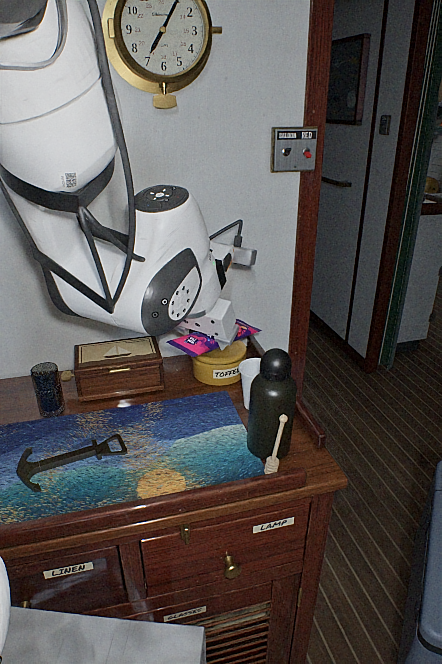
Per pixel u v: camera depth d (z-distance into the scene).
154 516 0.641
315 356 2.792
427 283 2.656
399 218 2.221
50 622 0.530
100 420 0.846
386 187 2.221
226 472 0.726
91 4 0.280
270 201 0.969
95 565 0.672
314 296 3.152
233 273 1.019
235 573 0.722
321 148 0.941
